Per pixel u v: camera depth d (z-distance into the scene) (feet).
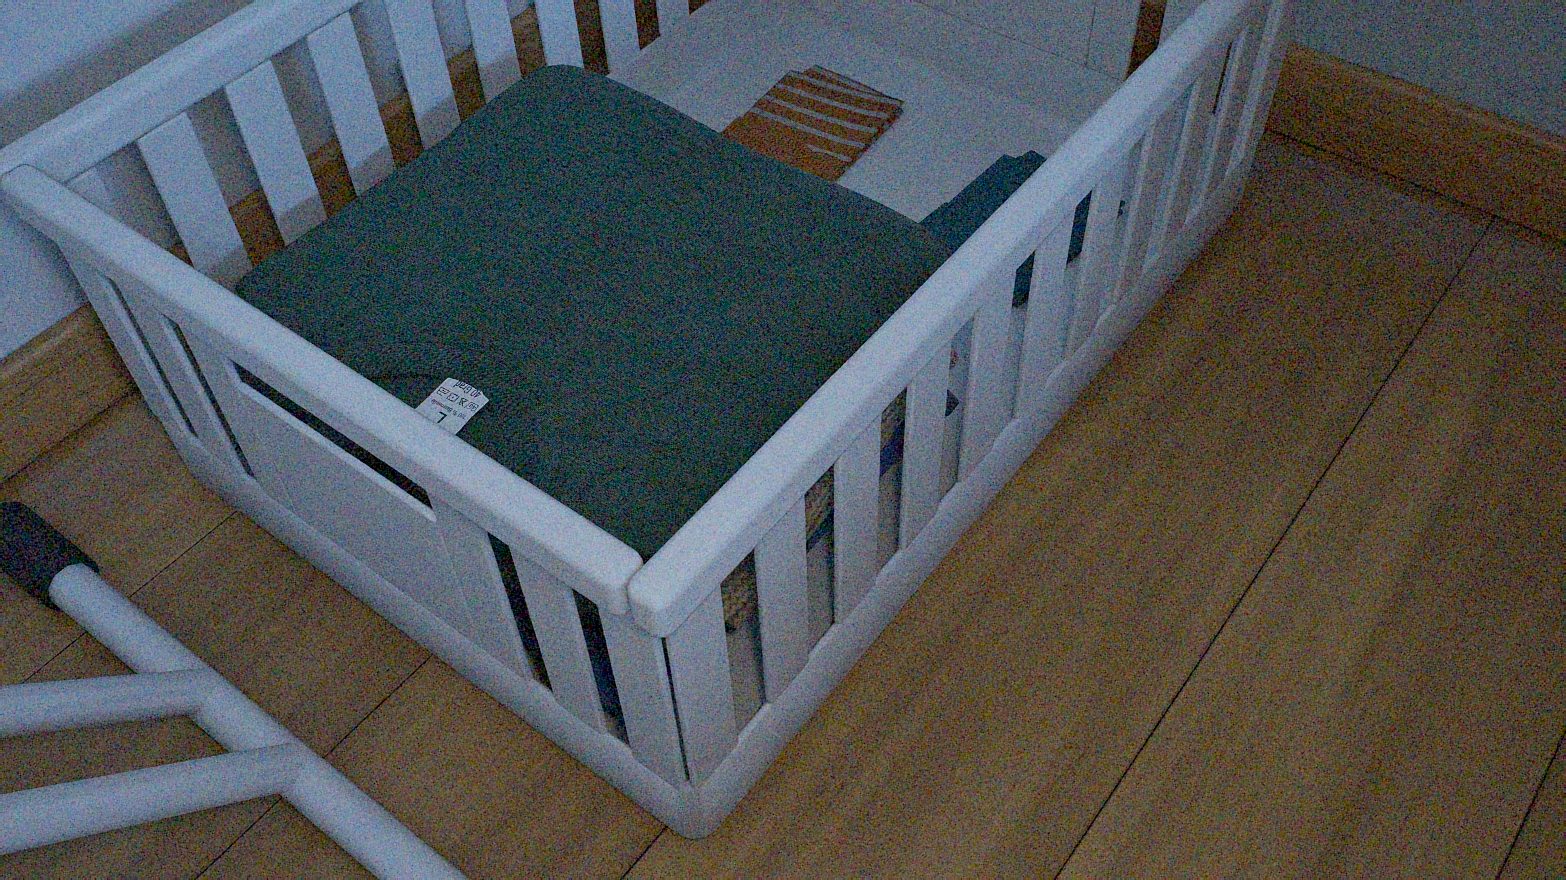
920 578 2.111
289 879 1.882
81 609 2.083
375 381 1.973
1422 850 1.859
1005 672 2.052
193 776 1.734
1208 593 2.128
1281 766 1.943
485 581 1.712
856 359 1.560
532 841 1.906
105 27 2.150
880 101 2.873
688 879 1.865
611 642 1.573
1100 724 1.993
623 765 1.840
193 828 1.933
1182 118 2.648
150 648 2.026
